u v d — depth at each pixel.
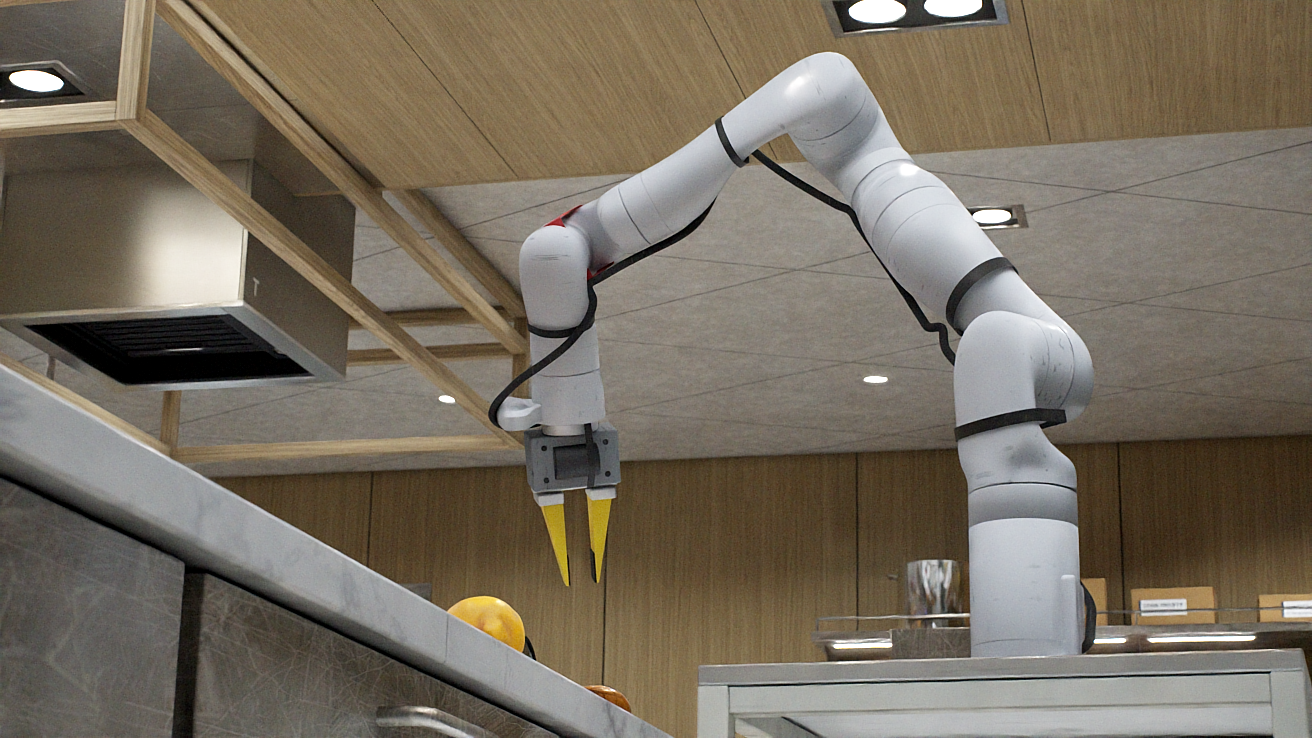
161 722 1.279
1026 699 1.730
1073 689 1.722
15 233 5.278
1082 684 1.721
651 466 8.274
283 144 5.103
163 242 5.179
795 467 8.146
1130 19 4.395
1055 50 4.539
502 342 6.389
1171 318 6.552
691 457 8.232
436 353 6.558
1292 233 5.850
